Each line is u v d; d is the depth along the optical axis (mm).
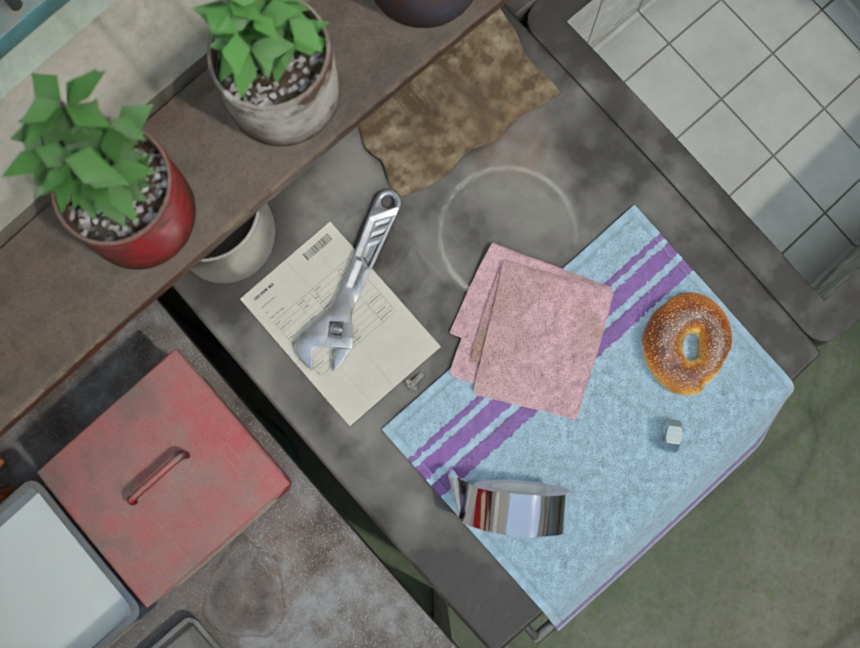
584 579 1321
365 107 1157
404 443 1338
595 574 1330
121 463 1244
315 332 1343
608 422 1342
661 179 1385
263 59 973
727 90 1640
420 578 2104
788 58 1648
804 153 1628
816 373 2159
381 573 1370
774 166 1625
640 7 1649
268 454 1362
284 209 1378
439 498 1333
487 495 1243
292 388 1349
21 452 1386
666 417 1343
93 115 880
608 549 1322
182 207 1078
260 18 920
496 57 1400
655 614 2097
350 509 2121
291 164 1149
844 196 1620
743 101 1638
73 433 1390
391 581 1369
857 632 2092
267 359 1354
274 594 1366
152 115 1156
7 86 1137
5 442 1388
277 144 1143
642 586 2104
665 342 1326
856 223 1615
